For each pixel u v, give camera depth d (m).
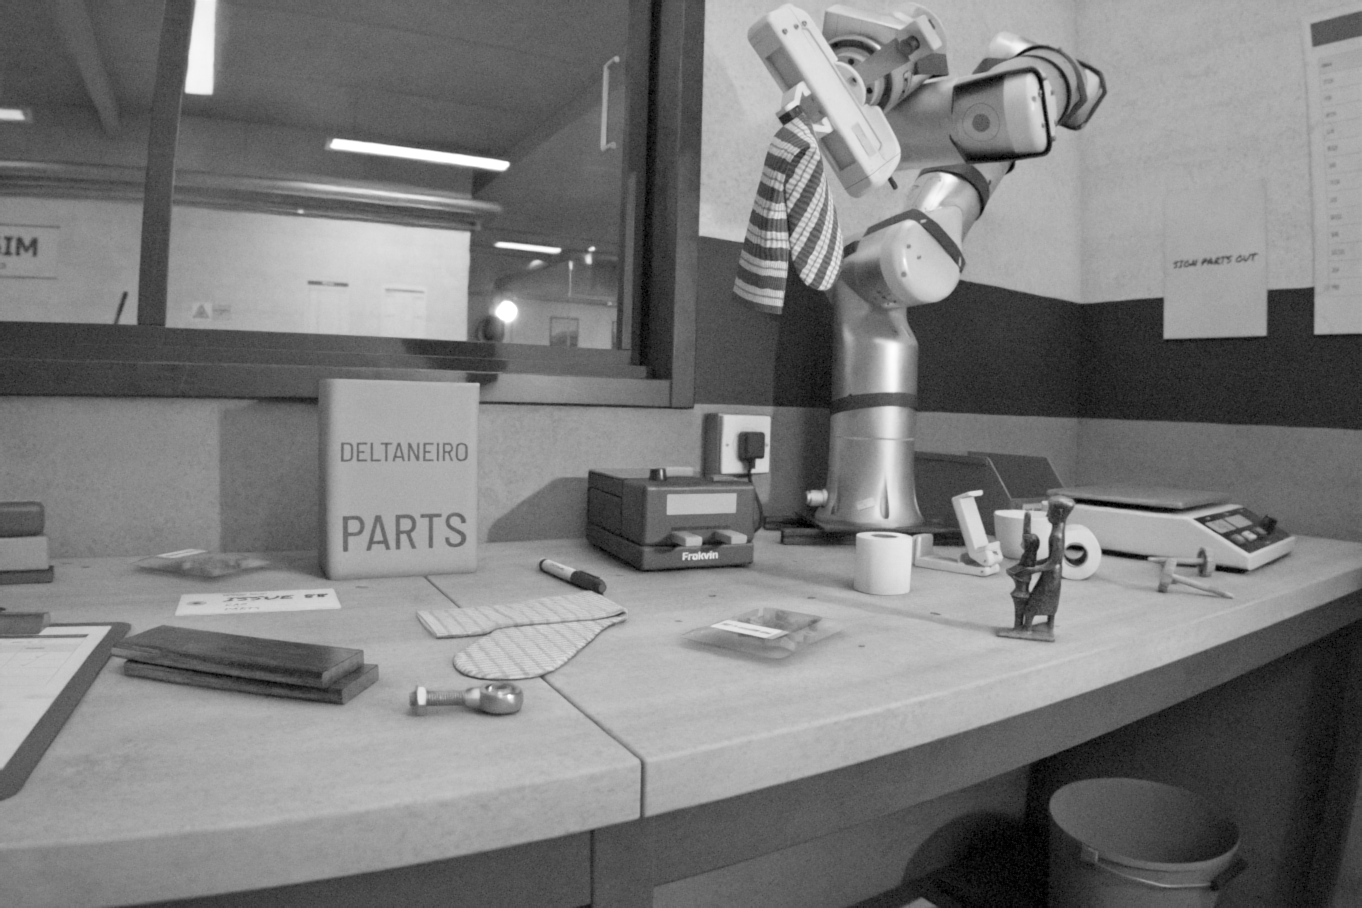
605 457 1.154
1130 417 1.590
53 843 0.283
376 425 0.816
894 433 1.147
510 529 1.091
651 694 0.521
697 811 0.466
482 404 1.062
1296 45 1.246
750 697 0.520
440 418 0.848
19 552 0.685
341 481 0.800
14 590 0.660
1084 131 1.660
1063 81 0.968
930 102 0.898
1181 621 0.708
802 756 0.474
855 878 1.456
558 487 1.122
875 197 1.377
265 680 0.470
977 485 1.278
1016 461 1.382
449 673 0.544
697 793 0.439
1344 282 1.208
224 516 0.911
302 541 0.958
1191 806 1.252
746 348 1.261
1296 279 1.286
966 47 1.480
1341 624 1.005
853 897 1.457
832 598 0.807
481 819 0.377
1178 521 0.988
